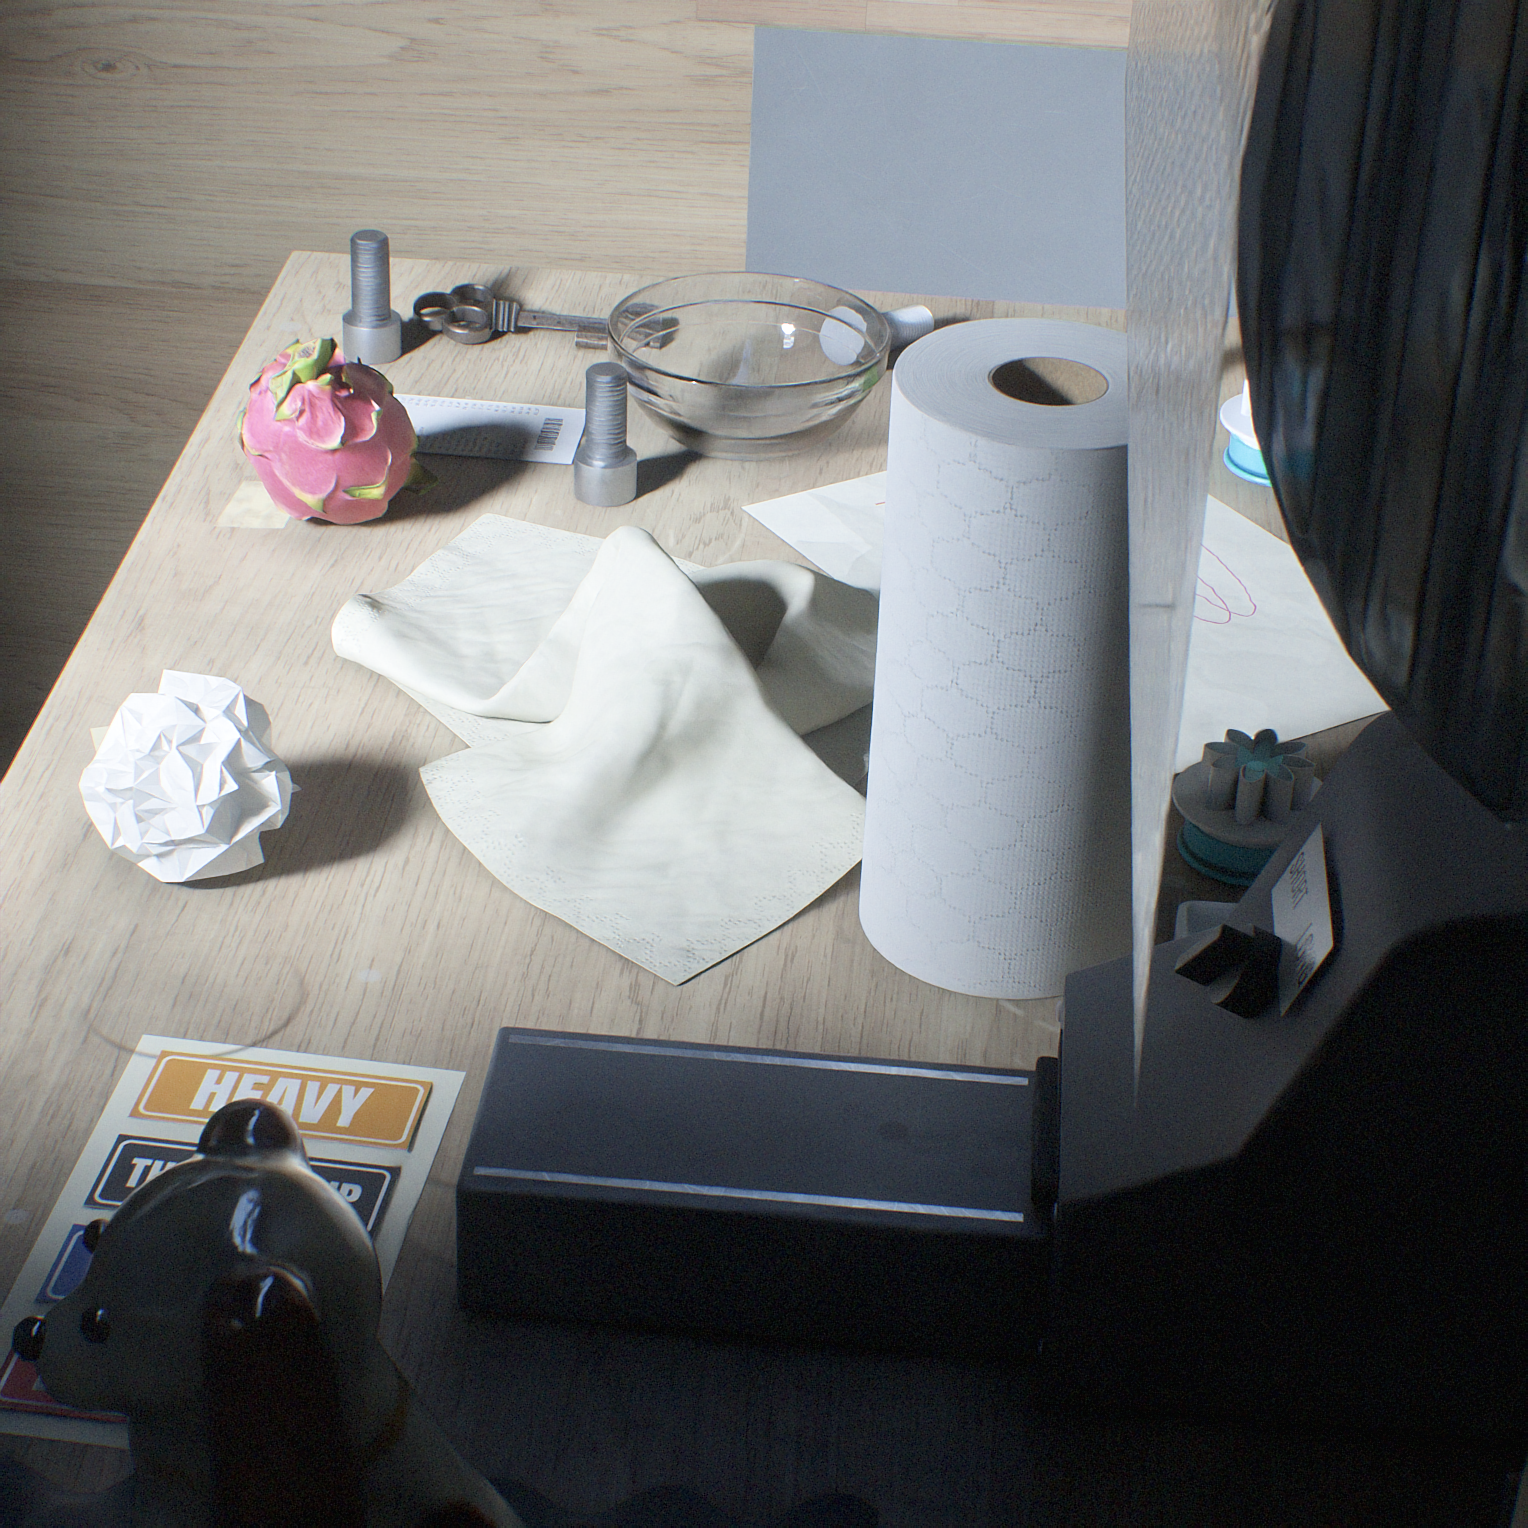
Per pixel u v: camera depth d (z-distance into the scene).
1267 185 0.464
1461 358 0.475
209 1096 1.183
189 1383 0.779
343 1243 0.796
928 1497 1.027
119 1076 1.194
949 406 1.161
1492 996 0.960
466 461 1.628
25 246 2.357
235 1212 0.786
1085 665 1.183
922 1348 1.074
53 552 2.483
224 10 2.255
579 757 1.327
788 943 1.283
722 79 2.249
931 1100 1.104
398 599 1.493
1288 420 0.482
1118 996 1.098
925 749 1.215
